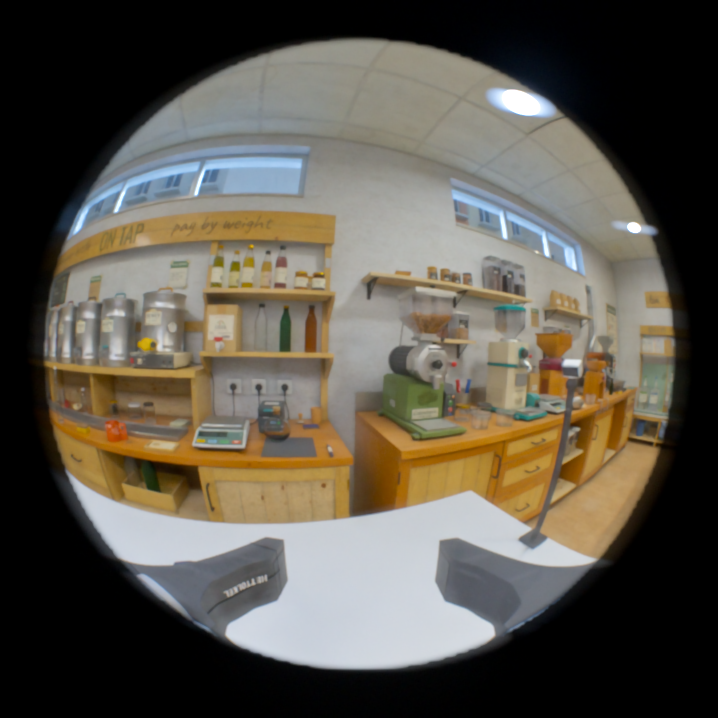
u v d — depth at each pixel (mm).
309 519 1005
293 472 978
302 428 1392
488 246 1941
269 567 77
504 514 587
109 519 324
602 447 1654
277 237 1439
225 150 1396
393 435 1197
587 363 1675
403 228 1728
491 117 1086
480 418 1452
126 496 826
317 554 477
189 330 1358
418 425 1189
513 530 503
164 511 878
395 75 860
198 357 1405
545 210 2150
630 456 1734
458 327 1864
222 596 51
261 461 935
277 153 1563
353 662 155
